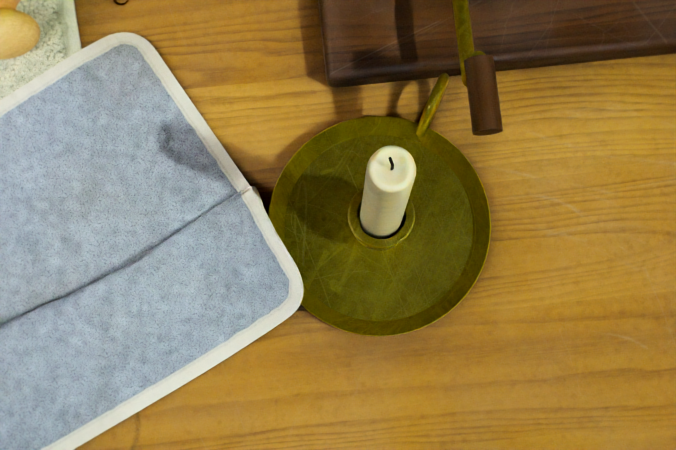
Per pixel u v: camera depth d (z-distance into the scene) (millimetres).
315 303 621
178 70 646
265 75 646
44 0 647
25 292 626
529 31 625
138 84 642
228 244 624
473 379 623
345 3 626
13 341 612
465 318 628
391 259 628
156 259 619
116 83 641
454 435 619
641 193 637
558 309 628
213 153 637
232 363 624
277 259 612
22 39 616
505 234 634
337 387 622
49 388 616
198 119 640
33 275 626
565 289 630
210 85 645
